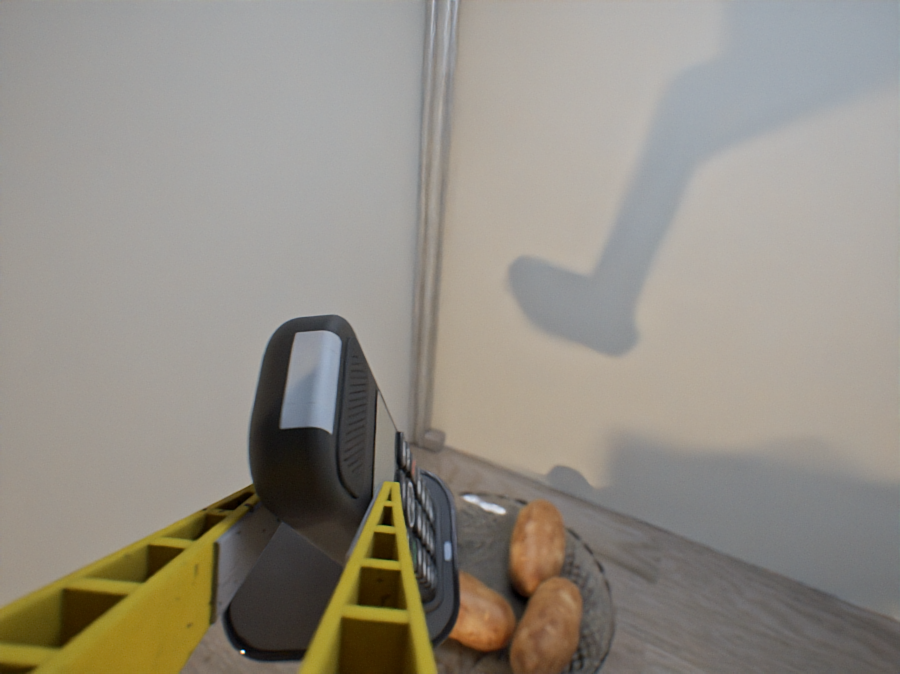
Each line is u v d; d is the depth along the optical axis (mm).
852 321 500
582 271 617
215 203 392
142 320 363
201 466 449
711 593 598
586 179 577
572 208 596
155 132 337
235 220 413
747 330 550
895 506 540
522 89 576
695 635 546
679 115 510
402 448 166
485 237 665
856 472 547
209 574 83
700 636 545
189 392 417
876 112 438
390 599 80
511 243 650
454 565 249
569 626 467
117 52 304
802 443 563
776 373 551
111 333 346
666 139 523
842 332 507
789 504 594
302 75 435
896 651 544
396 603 80
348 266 566
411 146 616
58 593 65
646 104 521
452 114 628
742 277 534
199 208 381
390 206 609
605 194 572
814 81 451
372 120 536
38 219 290
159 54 326
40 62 272
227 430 466
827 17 432
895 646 550
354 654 66
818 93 452
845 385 523
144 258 353
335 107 481
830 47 438
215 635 509
